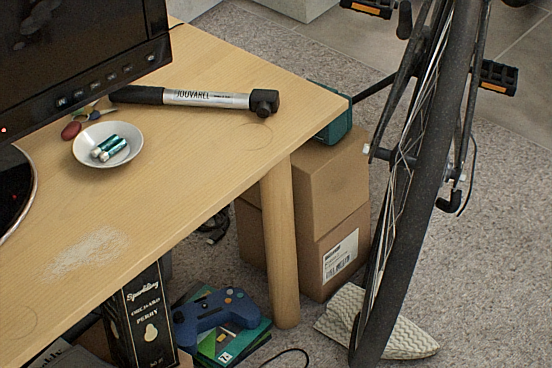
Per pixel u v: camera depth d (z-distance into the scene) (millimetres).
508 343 2132
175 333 2122
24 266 1700
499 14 2890
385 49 2805
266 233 2044
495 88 2486
